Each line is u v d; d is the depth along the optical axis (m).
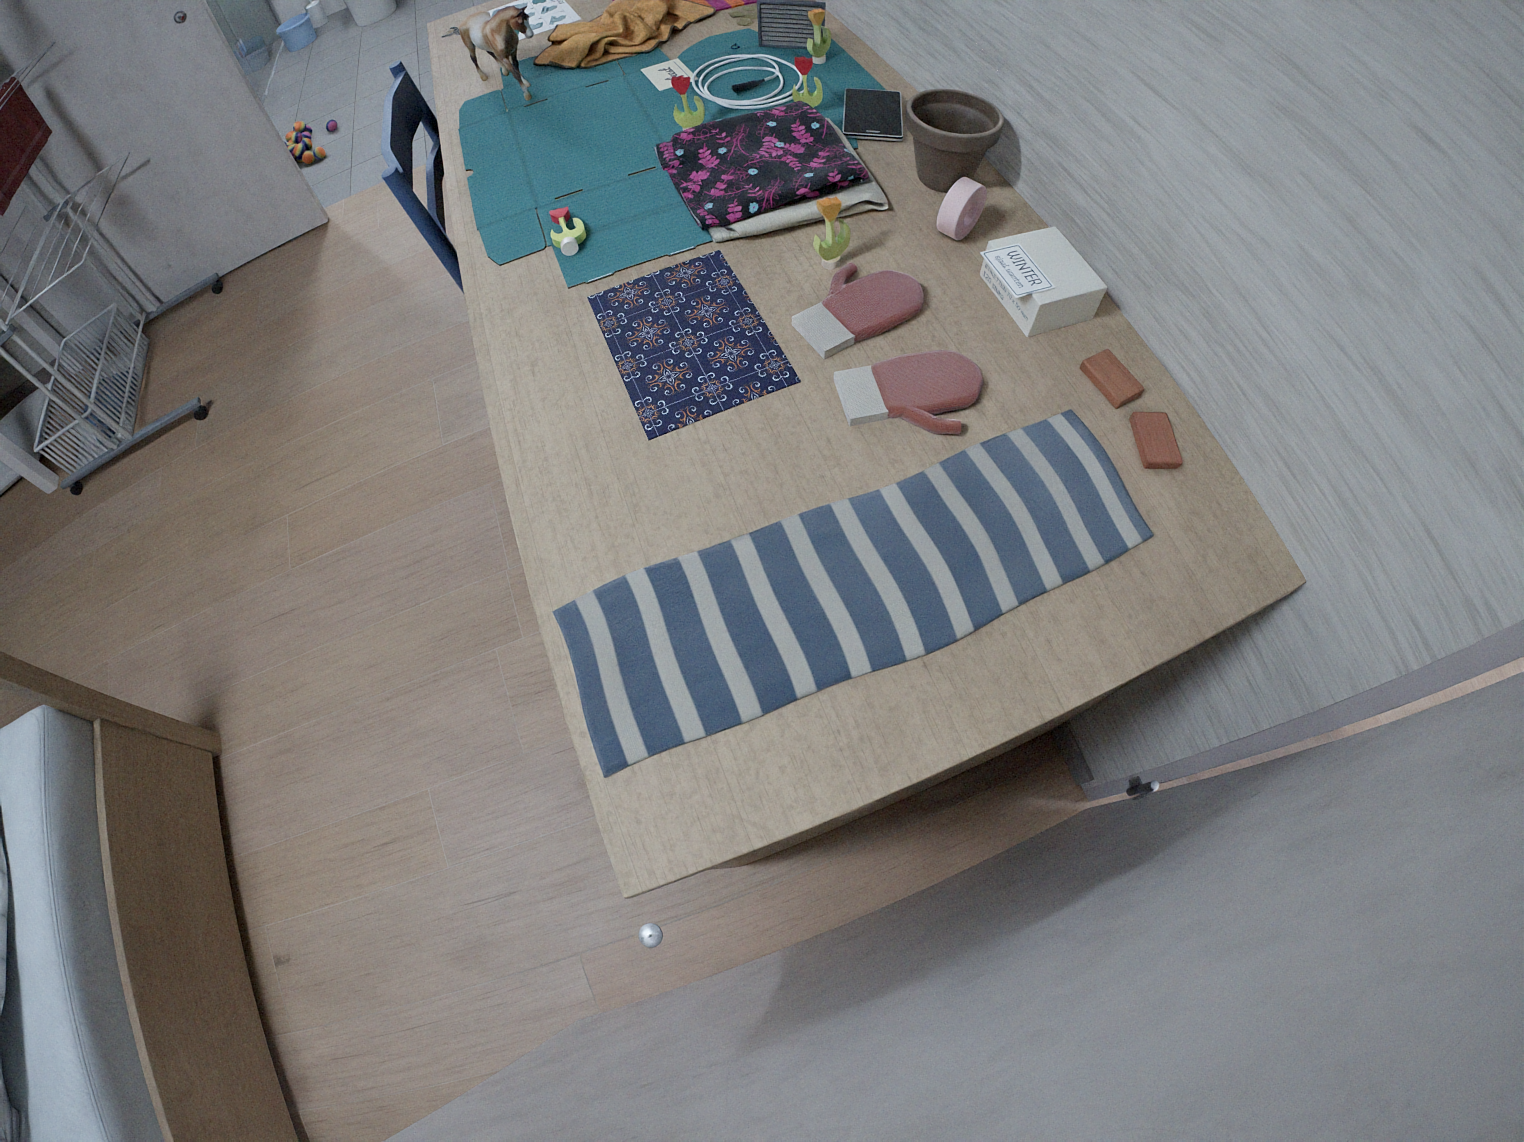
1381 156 0.340
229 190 1.656
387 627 1.395
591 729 0.539
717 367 0.673
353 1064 1.054
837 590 0.579
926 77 0.839
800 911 1.174
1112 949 0.378
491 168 0.825
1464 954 0.148
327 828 1.233
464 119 0.884
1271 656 0.657
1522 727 0.271
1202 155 0.500
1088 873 0.640
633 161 0.811
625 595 0.581
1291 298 0.481
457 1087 1.048
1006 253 0.663
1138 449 0.627
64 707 0.879
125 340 1.670
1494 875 0.174
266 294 1.836
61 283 1.525
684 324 0.696
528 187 0.801
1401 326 0.388
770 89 0.871
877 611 0.571
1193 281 0.582
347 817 1.242
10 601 1.457
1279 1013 0.197
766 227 0.728
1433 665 0.449
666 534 0.607
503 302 0.724
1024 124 0.707
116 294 1.636
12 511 1.588
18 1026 0.621
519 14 0.755
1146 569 0.583
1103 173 0.629
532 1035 1.091
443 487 1.521
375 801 1.255
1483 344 0.325
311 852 1.213
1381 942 0.195
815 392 0.660
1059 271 0.655
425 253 1.842
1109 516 0.598
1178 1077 0.196
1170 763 0.916
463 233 0.777
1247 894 0.339
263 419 1.635
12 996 0.640
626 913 1.177
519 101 0.893
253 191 1.706
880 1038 0.413
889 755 0.531
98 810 0.890
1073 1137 0.192
